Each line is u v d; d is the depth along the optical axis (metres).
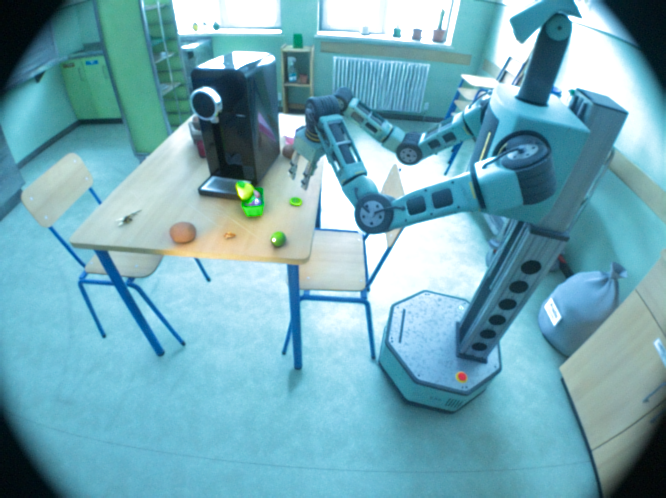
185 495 1.076
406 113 3.951
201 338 1.582
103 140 3.273
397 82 3.589
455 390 1.177
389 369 1.370
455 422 1.334
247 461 1.187
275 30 3.439
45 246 2.006
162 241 0.973
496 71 3.088
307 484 1.140
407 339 1.336
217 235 1.007
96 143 3.217
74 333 1.540
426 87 3.726
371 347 1.465
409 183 2.818
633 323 1.045
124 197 1.143
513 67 2.481
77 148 3.129
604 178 1.719
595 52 1.718
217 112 0.946
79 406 1.272
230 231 1.024
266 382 1.435
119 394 1.335
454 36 3.326
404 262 2.064
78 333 1.543
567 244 2.039
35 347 1.453
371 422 1.326
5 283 1.738
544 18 0.537
